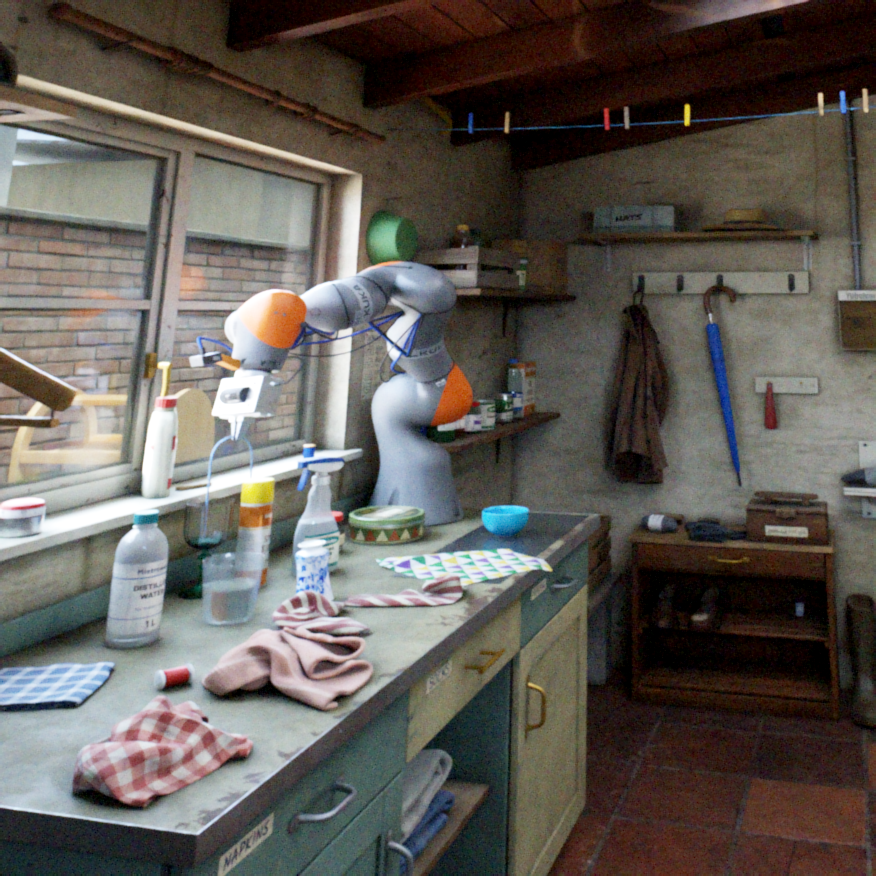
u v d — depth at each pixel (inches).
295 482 88.07
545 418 135.20
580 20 101.12
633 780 101.70
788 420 136.55
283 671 51.52
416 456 94.16
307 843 46.12
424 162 119.15
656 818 93.91
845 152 143.87
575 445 142.45
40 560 60.33
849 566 130.28
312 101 94.55
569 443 142.72
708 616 123.36
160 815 38.66
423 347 92.65
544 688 81.65
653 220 139.85
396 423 95.15
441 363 94.77
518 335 148.45
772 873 84.71
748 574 122.85
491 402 121.28
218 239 180.82
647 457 135.36
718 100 145.47
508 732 74.49
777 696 118.99
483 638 68.59
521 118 126.01
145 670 54.36
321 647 55.46
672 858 87.02
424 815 65.42
